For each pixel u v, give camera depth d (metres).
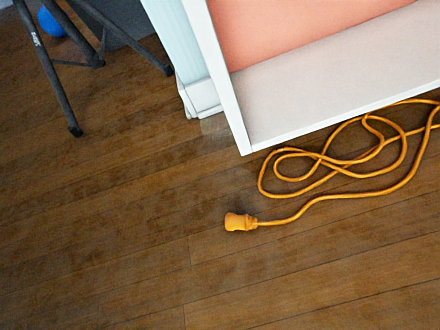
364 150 0.489
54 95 0.923
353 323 0.360
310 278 0.403
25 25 0.583
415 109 0.505
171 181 0.577
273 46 0.554
